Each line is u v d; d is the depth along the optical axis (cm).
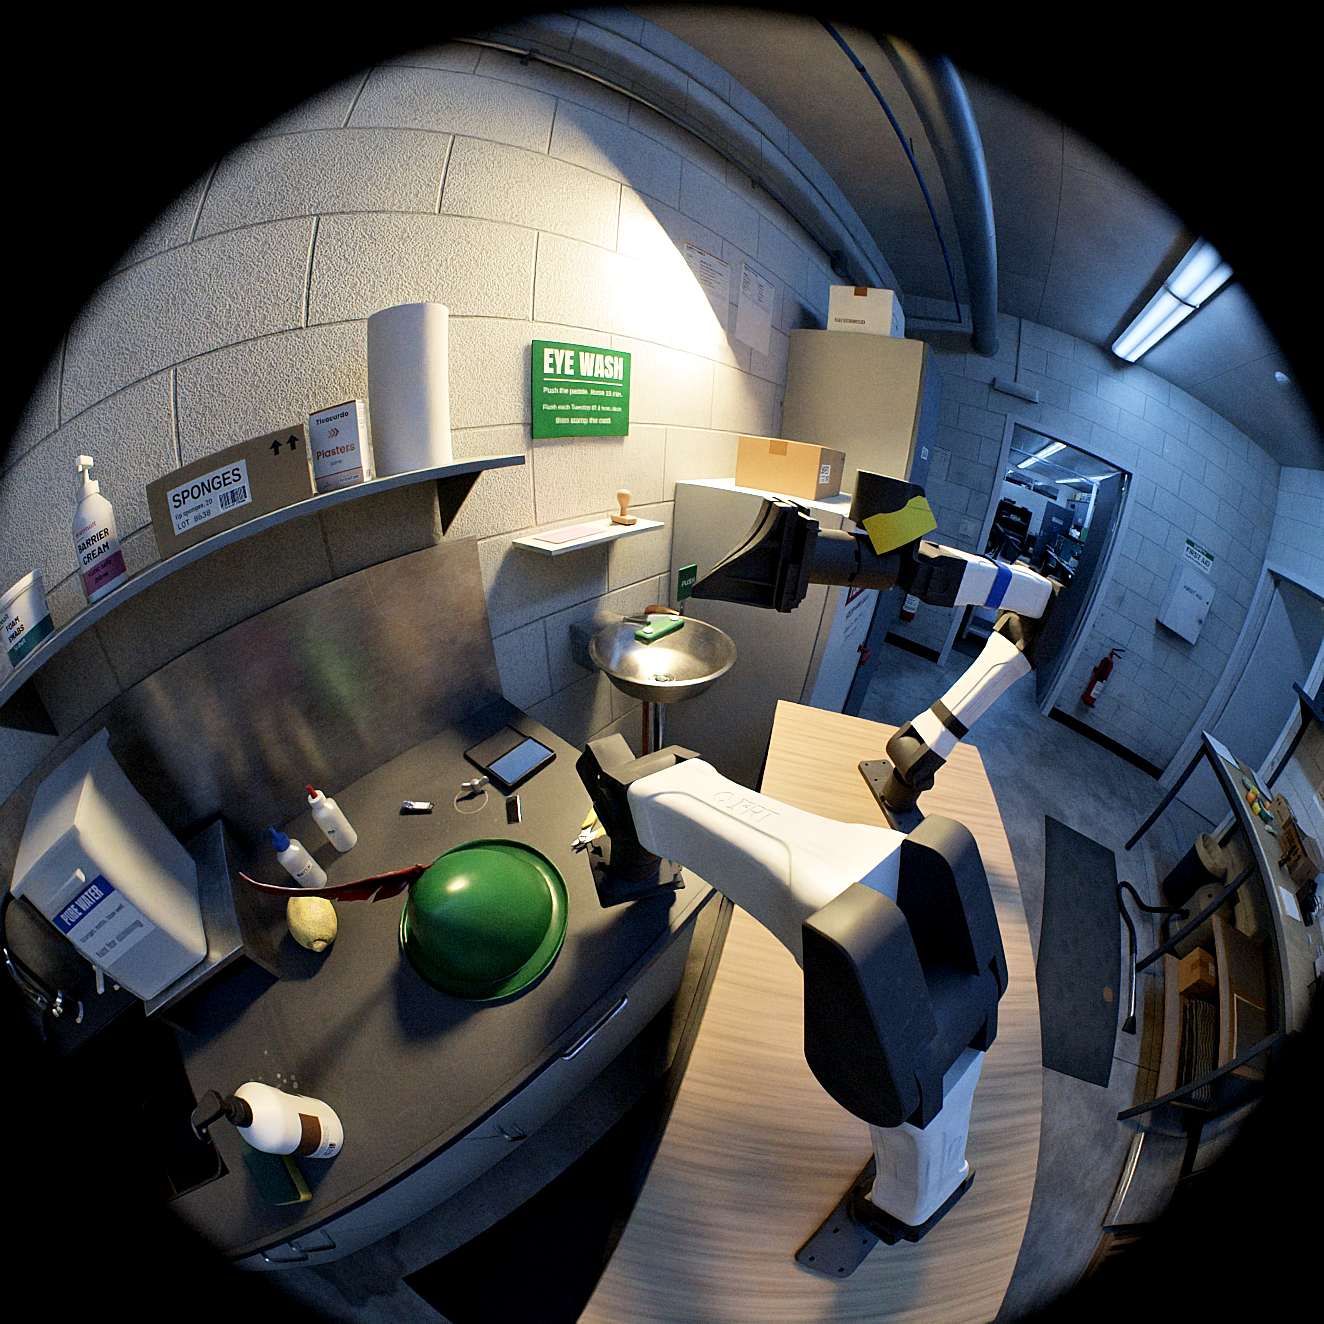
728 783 26.4
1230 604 104.4
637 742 143.8
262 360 24.1
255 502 26.8
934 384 104.6
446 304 39.4
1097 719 222.9
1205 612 120.2
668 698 81.5
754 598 39.8
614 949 46.6
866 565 36.3
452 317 41.7
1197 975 50.2
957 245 88.2
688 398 90.7
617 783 30.2
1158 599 155.6
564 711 107.6
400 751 70.8
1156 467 117.6
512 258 40.8
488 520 67.9
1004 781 196.1
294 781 53.4
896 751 58.1
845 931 11.8
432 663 69.9
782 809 21.7
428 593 63.6
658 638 83.8
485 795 65.3
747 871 19.4
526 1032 36.8
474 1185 56.0
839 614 97.6
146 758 28.7
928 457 134.3
